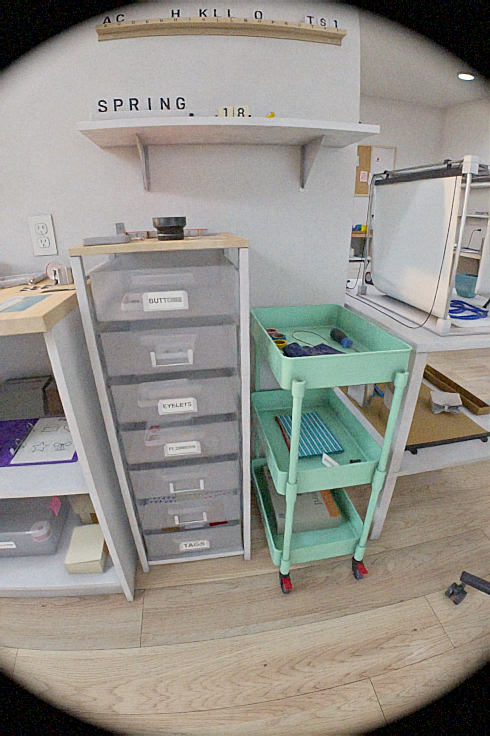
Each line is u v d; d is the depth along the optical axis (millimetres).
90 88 781
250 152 911
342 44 808
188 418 1026
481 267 788
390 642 819
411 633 834
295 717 666
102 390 752
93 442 769
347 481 862
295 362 690
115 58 757
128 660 794
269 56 807
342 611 914
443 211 807
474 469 1431
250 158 918
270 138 829
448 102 3303
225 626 887
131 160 876
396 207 1005
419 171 994
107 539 825
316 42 800
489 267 788
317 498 1153
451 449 1090
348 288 1361
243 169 928
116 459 837
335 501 1207
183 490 912
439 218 827
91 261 973
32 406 1014
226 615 917
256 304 1104
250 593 979
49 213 899
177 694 721
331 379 721
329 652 810
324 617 901
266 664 791
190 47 773
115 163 873
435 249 864
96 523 1108
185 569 1056
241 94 843
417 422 1245
